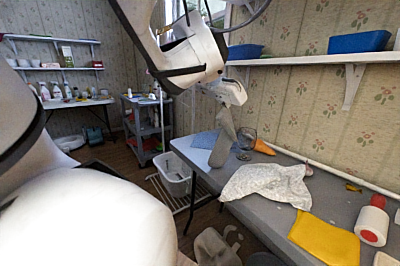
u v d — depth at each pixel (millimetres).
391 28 503
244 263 993
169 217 131
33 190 122
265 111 922
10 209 112
